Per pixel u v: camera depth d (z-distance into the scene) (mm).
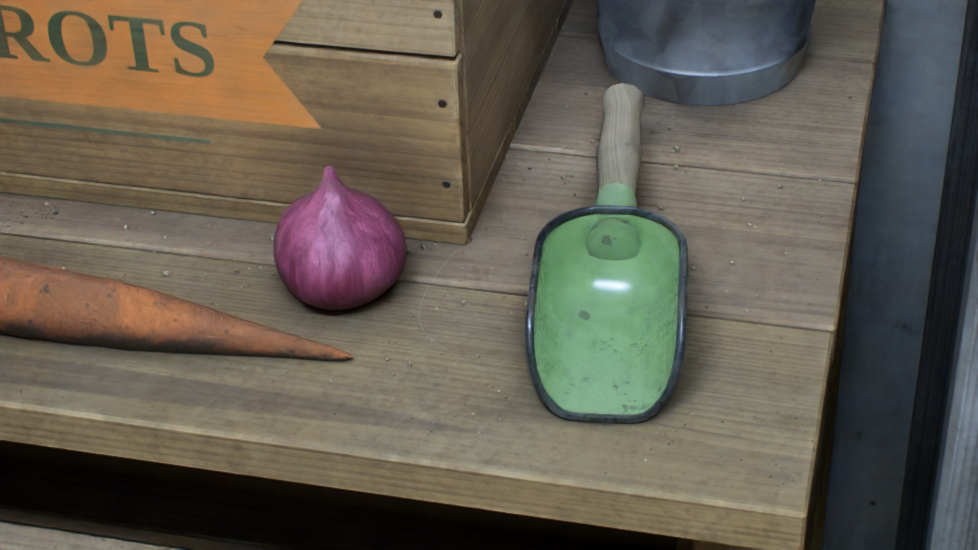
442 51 790
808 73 966
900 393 1249
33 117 863
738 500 704
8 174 888
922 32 1093
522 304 810
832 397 1204
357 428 745
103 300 783
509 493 726
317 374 774
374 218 791
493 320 801
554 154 909
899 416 1260
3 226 872
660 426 741
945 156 1137
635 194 826
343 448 736
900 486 1295
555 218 789
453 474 728
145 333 781
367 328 799
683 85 934
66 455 987
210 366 781
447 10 778
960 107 1056
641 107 875
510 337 791
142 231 865
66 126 861
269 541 929
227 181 858
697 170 893
